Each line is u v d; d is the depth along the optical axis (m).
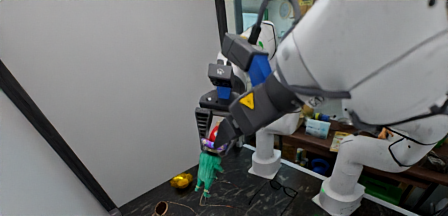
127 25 0.512
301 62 0.143
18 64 0.399
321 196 0.624
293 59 0.147
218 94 0.346
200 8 0.643
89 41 0.467
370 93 0.126
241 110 0.187
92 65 0.488
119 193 0.668
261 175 0.793
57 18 0.416
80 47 0.459
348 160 0.496
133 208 0.676
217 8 0.678
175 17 0.594
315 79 0.146
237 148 1.019
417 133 0.295
